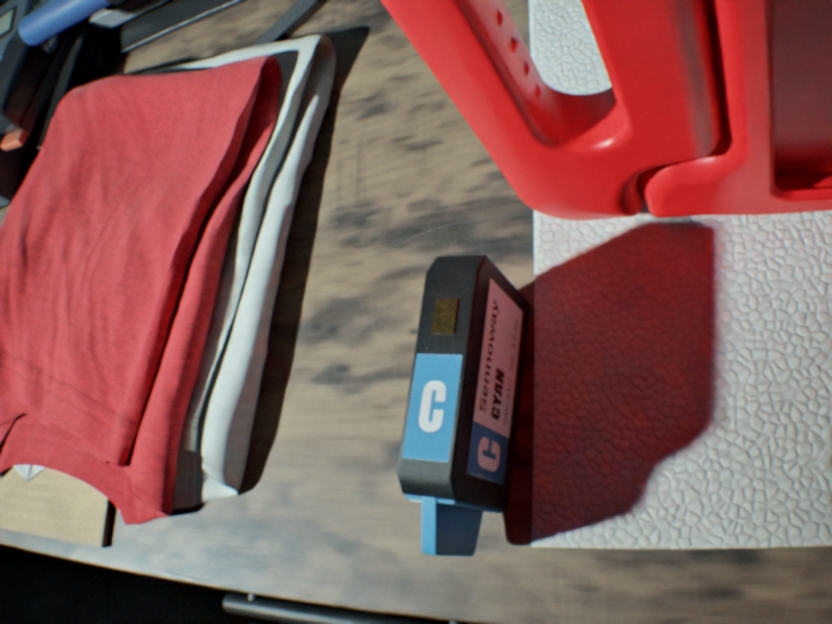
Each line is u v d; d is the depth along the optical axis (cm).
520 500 25.2
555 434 25.1
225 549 30.4
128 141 42.0
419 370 22.4
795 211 23.0
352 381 30.2
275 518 29.7
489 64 17.8
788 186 23.0
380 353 30.0
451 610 25.0
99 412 34.7
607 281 26.1
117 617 126.2
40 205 42.1
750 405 22.3
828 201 22.0
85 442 34.6
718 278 24.1
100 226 39.7
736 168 21.1
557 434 25.1
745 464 21.8
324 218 34.0
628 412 24.1
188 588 120.7
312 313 32.4
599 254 26.6
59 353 37.2
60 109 45.4
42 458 37.2
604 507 23.4
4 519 37.7
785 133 20.7
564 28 30.8
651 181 23.2
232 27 43.2
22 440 38.3
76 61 50.6
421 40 17.6
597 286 26.2
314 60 37.5
